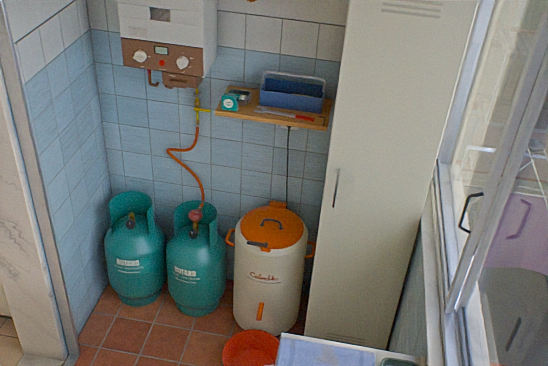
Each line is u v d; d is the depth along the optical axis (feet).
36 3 6.769
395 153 6.864
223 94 7.606
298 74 8.011
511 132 4.740
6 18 5.892
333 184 7.269
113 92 8.679
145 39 7.297
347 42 6.185
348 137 6.847
